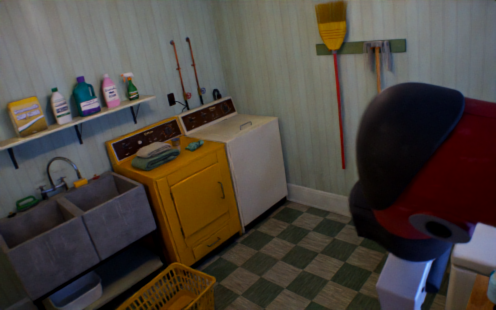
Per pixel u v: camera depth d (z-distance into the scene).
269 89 3.140
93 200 2.475
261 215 3.165
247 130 2.881
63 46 2.295
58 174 2.391
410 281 0.322
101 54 2.517
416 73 2.186
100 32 2.483
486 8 1.767
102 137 2.620
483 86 1.926
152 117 2.939
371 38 2.309
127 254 2.665
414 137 0.208
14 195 2.175
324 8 2.379
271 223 3.132
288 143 3.230
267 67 3.057
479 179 0.188
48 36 2.208
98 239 2.070
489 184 0.185
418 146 0.206
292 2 2.625
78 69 2.402
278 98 3.107
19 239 2.100
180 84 3.110
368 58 2.298
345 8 2.303
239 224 2.936
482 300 0.940
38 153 2.266
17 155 2.163
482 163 0.186
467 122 0.198
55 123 2.316
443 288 2.029
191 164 2.449
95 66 2.496
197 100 3.282
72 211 2.047
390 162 0.219
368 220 0.316
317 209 3.225
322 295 2.192
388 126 0.219
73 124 2.212
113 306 2.365
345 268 2.398
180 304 2.305
